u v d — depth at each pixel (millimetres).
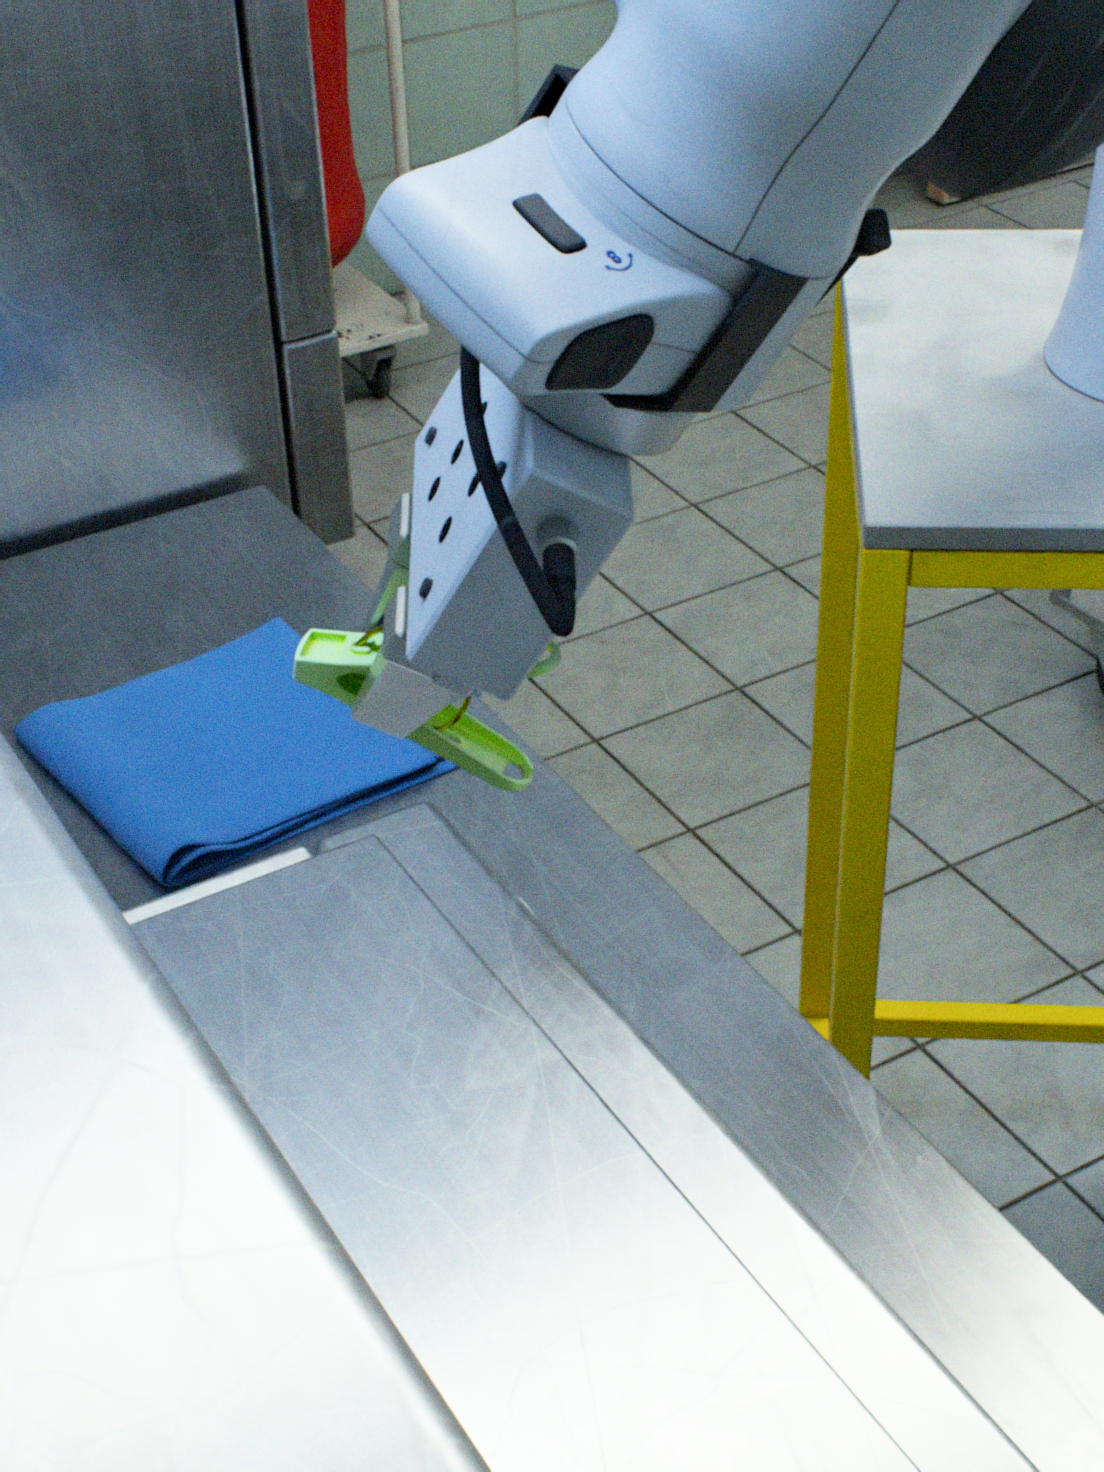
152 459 1190
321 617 1104
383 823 581
